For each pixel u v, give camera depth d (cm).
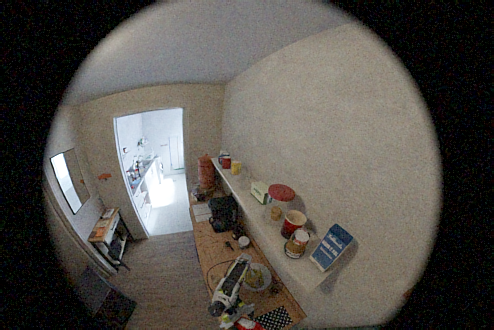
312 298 47.4
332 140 38.1
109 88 59.8
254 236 110.9
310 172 50.9
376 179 24.8
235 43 43.6
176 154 412.9
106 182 118.0
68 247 48.9
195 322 88.6
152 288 112.3
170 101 119.7
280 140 65.8
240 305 43.7
